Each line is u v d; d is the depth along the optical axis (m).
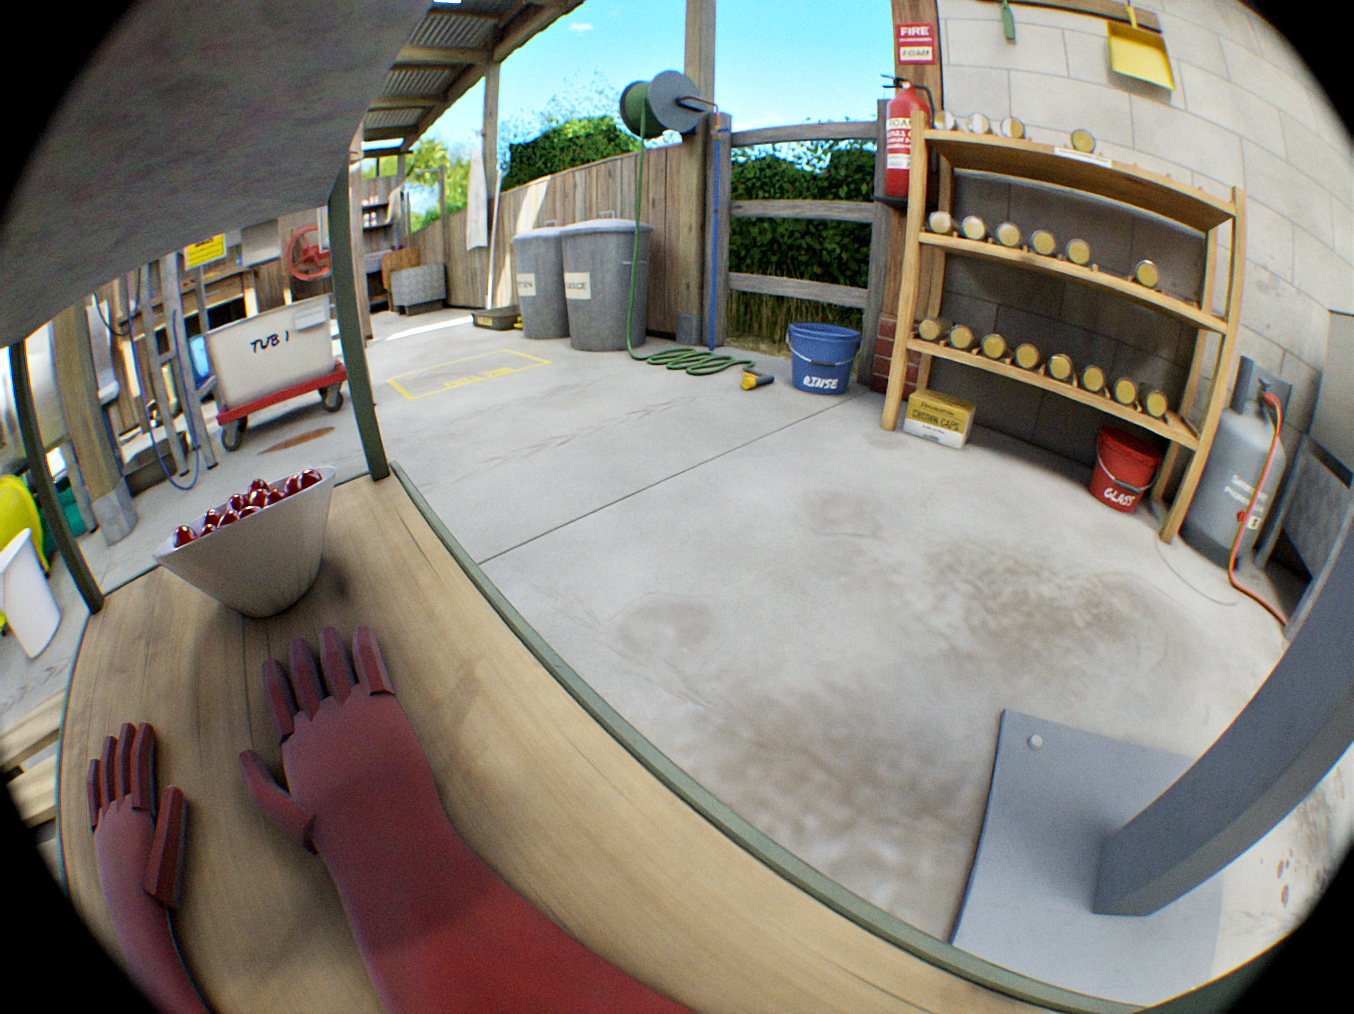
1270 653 0.410
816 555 0.831
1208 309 0.706
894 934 0.127
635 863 0.168
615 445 1.239
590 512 0.945
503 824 0.178
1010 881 0.288
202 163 0.097
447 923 0.114
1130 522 0.925
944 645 0.625
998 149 0.847
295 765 0.158
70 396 0.408
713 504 0.982
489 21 2.571
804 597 0.731
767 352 2.267
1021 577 0.756
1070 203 0.972
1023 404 1.365
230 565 0.211
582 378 1.823
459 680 0.255
